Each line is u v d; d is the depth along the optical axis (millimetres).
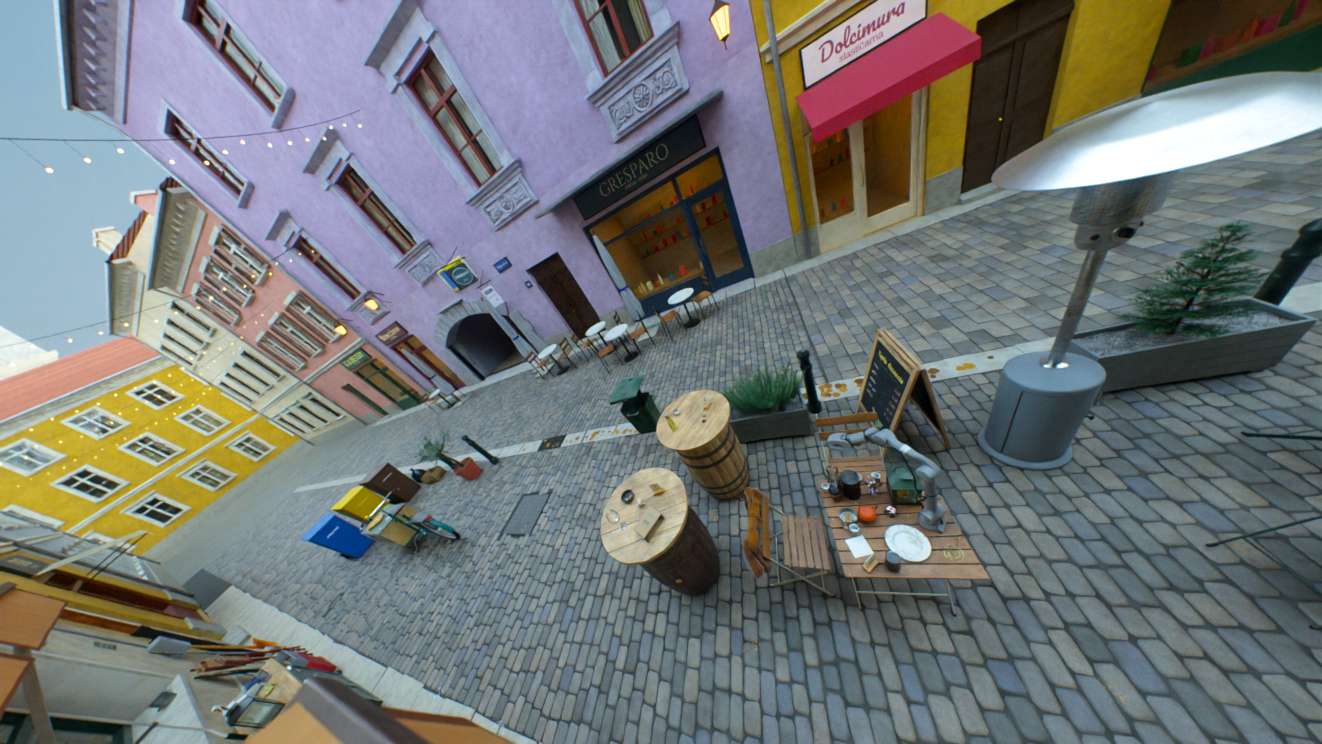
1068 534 1752
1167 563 1513
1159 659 1330
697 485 3250
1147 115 1032
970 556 1387
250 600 6303
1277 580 1332
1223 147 876
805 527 2028
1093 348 2114
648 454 3997
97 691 2712
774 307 5401
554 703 2303
